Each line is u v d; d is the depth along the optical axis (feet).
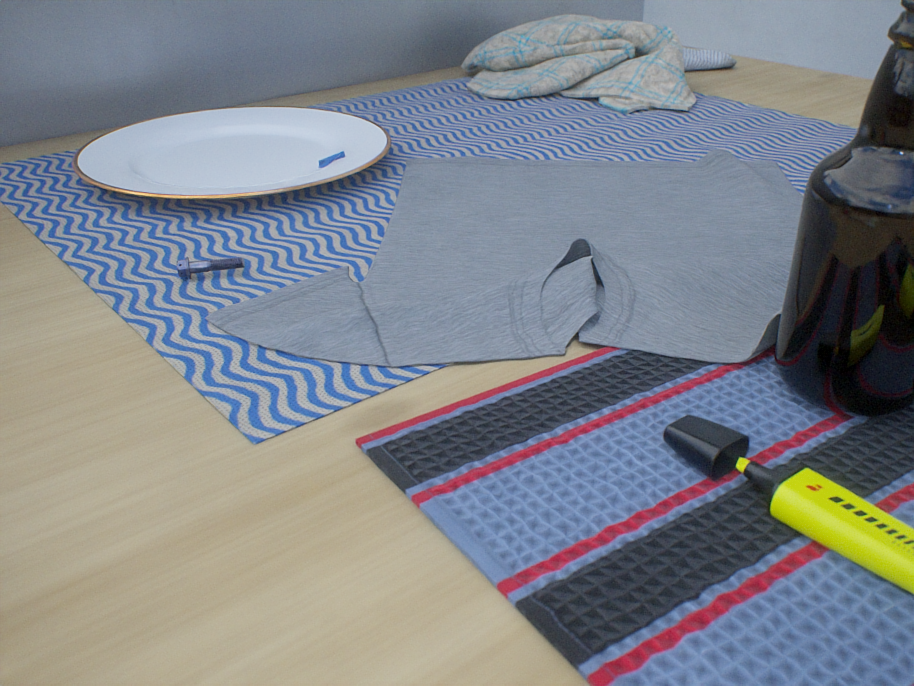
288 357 1.590
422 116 3.044
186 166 2.505
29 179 2.480
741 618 1.032
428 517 1.206
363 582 1.102
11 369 1.566
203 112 2.858
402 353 1.584
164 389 1.504
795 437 1.350
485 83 3.321
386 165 2.567
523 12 3.903
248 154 2.601
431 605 1.067
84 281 1.884
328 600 1.075
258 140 2.728
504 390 1.474
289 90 3.333
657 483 1.254
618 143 2.744
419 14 3.569
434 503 1.219
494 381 1.519
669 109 3.079
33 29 2.715
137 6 2.880
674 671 0.966
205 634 1.030
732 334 1.624
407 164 2.560
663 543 1.145
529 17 3.936
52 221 2.192
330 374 1.537
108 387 1.511
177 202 2.306
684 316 1.683
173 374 1.547
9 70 2.716
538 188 2.358
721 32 5.509
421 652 1.004
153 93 3.018
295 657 0.999
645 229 2.096
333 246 2.036
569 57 3.319
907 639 1.003
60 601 1.077
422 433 1.367
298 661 0.994
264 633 1.031
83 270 1.930
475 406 1.432
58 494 1.258
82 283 1.880
